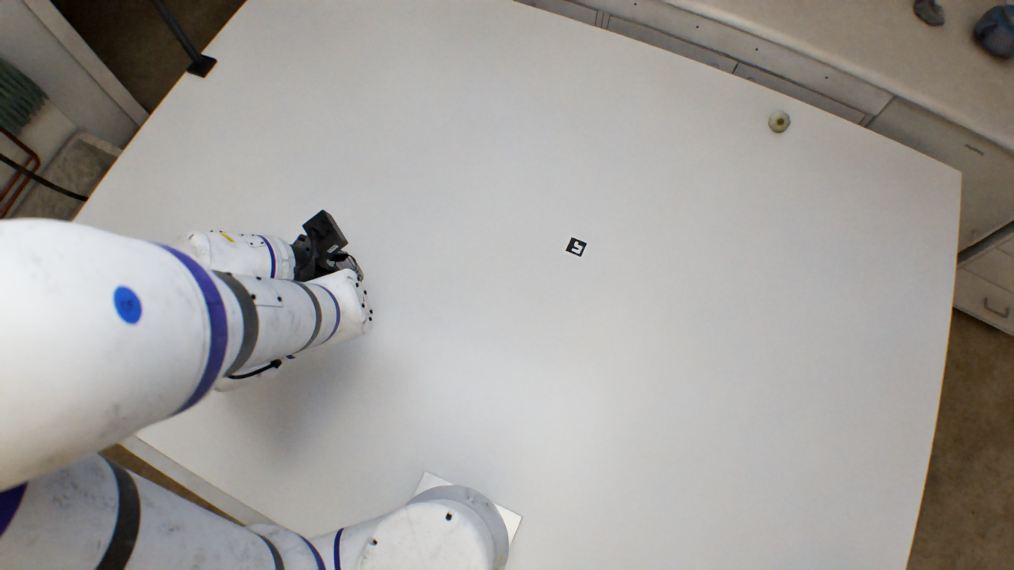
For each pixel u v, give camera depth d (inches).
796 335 40.36
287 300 19.68
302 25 52.19
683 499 36.22
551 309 41.24
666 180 45.28
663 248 43.02
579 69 49.64
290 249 33.75
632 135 46.93
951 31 47.08
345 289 29.03
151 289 9.35
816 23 46.67
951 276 42.05
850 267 42.38
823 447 37.28
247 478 36.76
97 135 77.48
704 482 36.61
